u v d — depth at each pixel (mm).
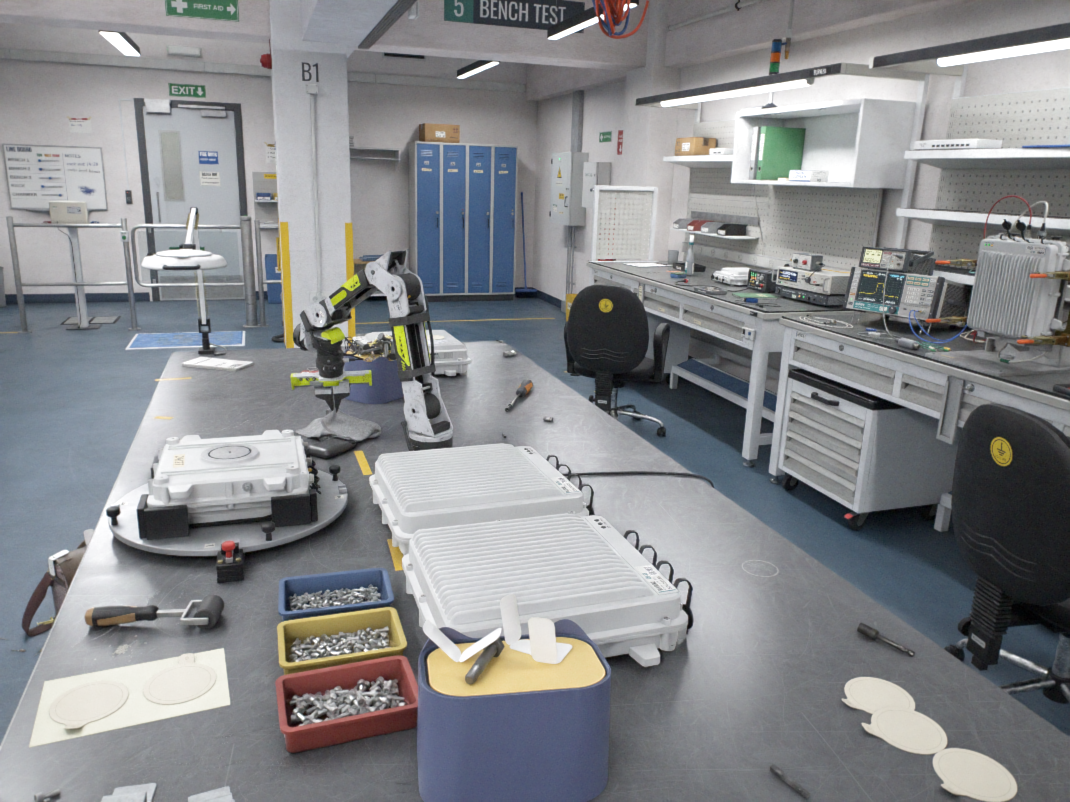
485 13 6033
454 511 1362
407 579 1216
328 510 1482
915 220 4272
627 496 1668
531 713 810
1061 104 3405
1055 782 899
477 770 815
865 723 980
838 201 4740
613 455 1911
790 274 4523
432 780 825
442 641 885
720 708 1007
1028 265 2774
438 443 1734
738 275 5065
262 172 9006
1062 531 1951
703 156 5675
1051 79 3505
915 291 3566
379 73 9136
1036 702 2440
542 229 9862
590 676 846
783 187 5225
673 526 1531
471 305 9414
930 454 3581
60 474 3964
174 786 852
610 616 1073
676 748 934
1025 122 3568
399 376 1742
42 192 8392
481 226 9498
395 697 984
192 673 1040
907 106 4137
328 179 5868
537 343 7408
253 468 1430
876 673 1089
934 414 3113
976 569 2235
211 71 8562
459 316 8669
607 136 7899
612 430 2099
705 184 6127
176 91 8547
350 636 1112
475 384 2513
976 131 3811
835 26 4580
